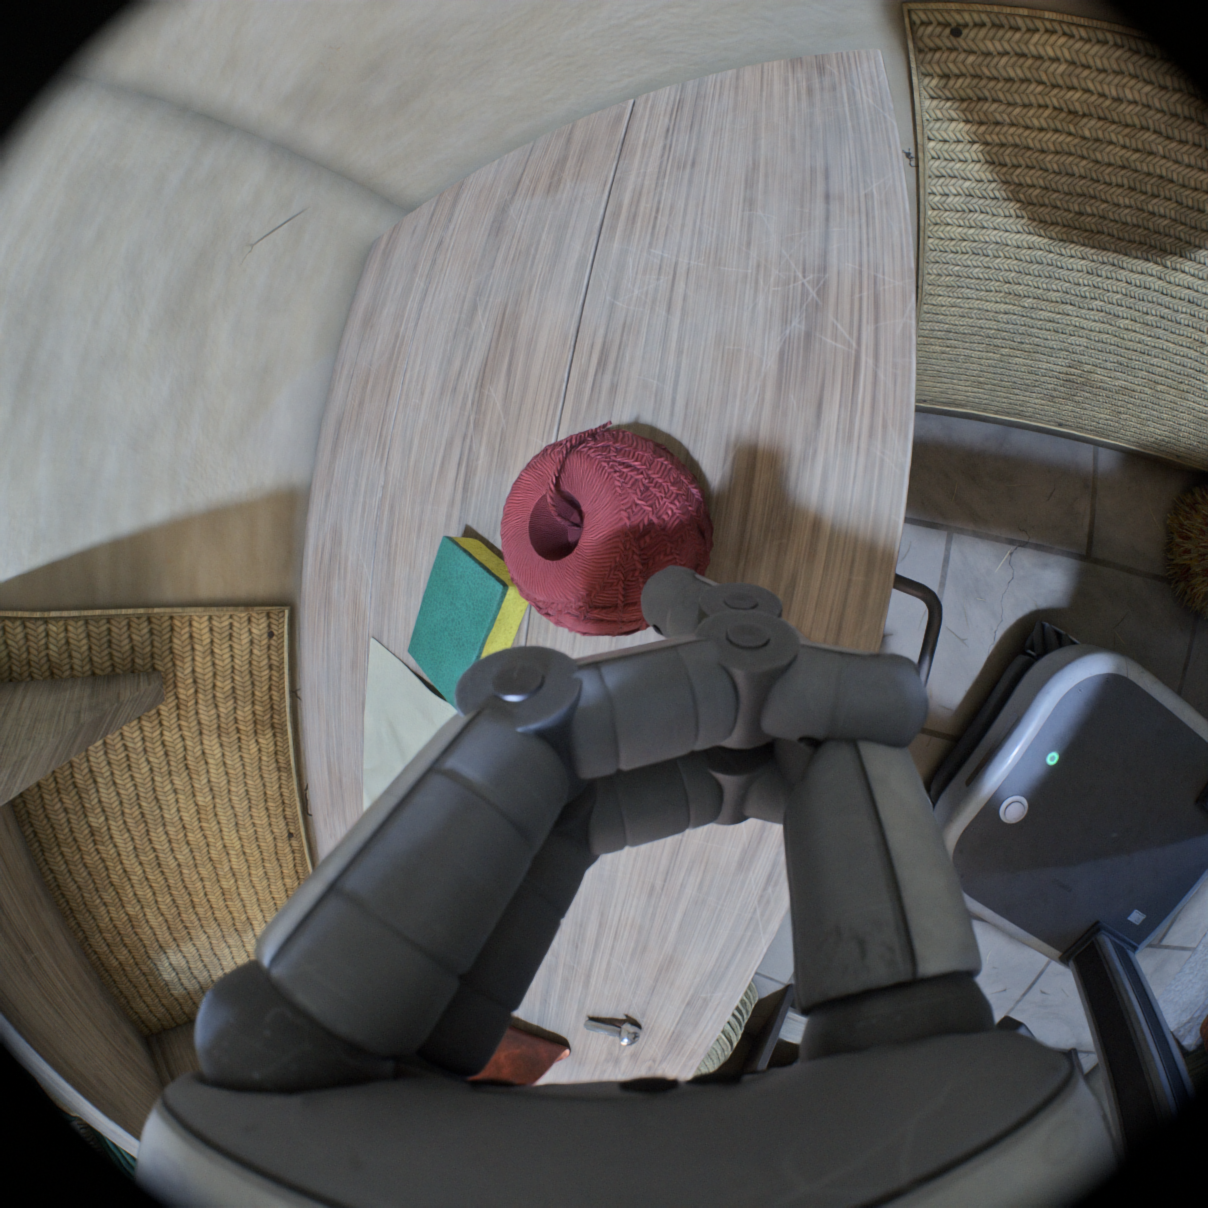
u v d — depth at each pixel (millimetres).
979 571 702
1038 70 79
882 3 91
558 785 50
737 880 168
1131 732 366
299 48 129
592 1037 214
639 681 58
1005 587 673
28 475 155
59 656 195
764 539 164
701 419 176
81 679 211
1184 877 257
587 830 66
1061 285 262
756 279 160
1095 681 408
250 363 315
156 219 177
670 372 183
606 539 125
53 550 187
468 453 254
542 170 229
